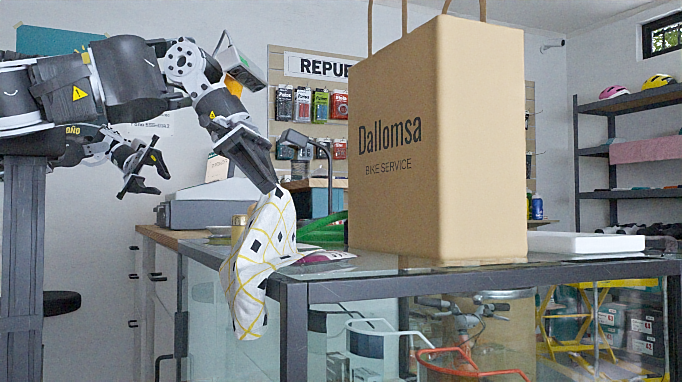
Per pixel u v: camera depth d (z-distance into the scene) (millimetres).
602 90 3854
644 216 3540
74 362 2612
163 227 1934
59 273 2600
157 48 667
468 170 690
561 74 4133
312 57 3205
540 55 4045
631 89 3643
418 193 720
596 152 3438
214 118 615
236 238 899
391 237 786
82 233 2650
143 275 2249
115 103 604
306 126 3174
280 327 512
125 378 2708
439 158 676
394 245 775
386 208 801
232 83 650
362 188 876
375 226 832
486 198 701
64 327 2600
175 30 2884
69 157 1201
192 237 1289
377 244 823
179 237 1290
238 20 3038
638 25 3635
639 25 3639
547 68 4071
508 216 716
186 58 645
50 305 2175
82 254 2646
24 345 874
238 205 1856
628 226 3400
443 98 677
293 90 3147
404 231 752
